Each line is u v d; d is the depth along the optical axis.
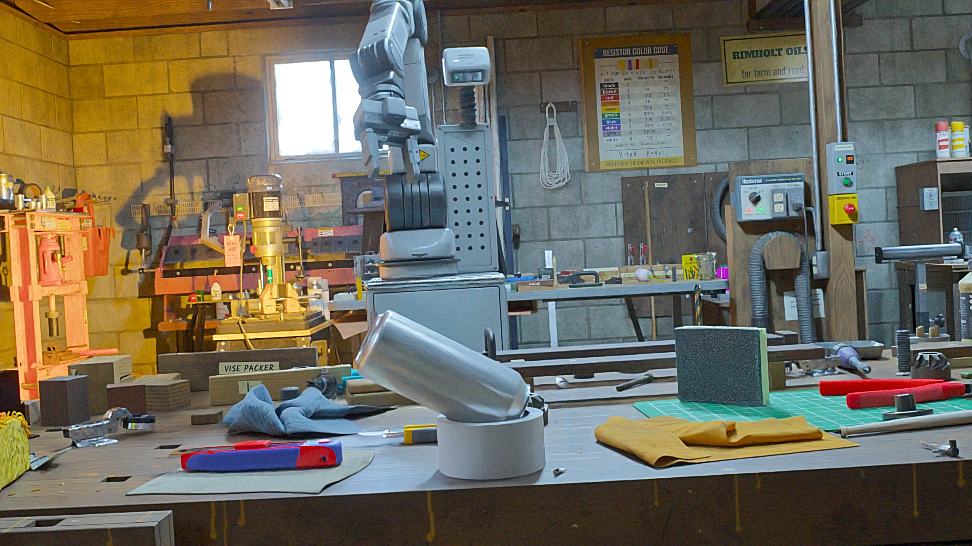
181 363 1.513
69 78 5.642
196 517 0.811
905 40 5.574
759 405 1.092
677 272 3.983
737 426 0.957
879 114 5.584
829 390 1.138
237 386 1.357
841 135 3.456
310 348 1.503
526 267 5.628
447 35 5.608
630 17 5.592
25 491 0.880
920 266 3.634
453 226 1.898
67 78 5.619
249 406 1.094
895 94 5.580
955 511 0.803
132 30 5.636
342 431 1.090
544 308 5.636
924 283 3.635
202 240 3.996
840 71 3.488
